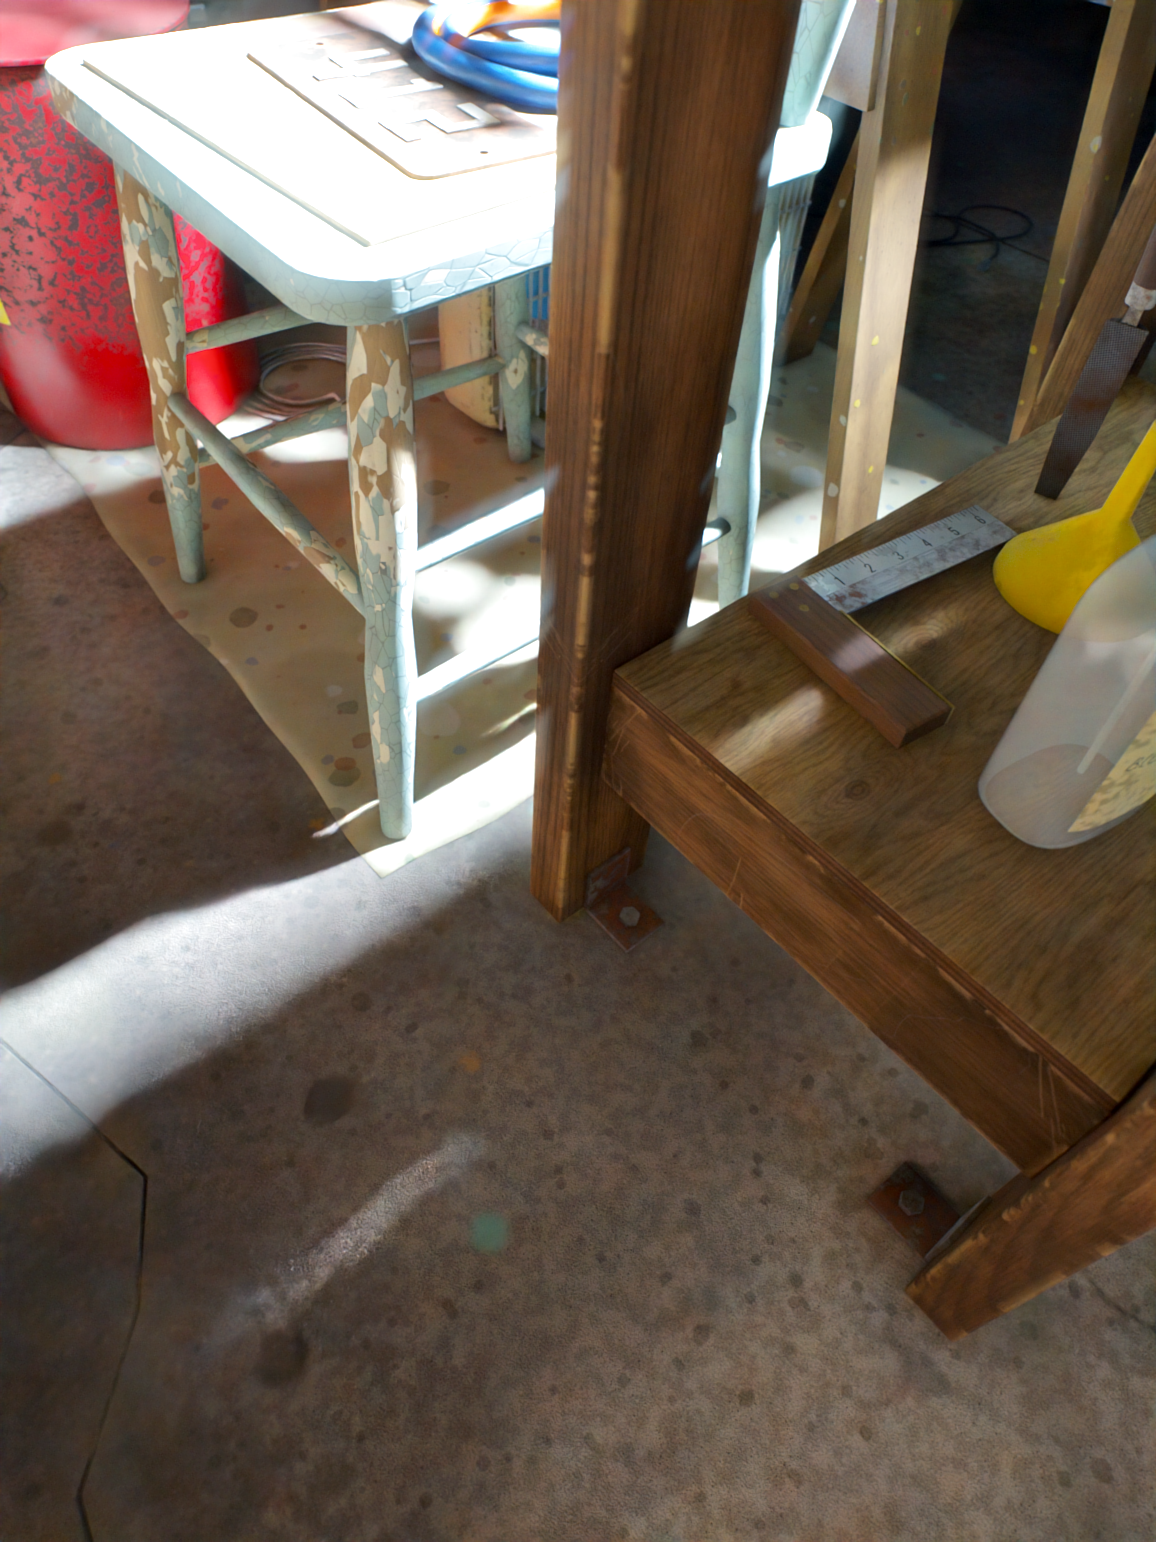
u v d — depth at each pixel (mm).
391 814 800
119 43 697
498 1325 604
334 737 891
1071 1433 578
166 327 806
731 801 557
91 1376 580
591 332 422
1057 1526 551
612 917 781
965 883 500
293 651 957
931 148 1826
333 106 615
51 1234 627
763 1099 697
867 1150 677
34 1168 652
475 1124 680
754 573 1050
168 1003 728
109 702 911
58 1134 667
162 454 896
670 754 583
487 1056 711
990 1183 665
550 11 742
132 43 698
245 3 2254
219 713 907
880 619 621
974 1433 576
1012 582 630
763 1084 704
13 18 890
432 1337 598
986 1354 602
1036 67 2128
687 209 402
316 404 1229
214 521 1079
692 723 562
